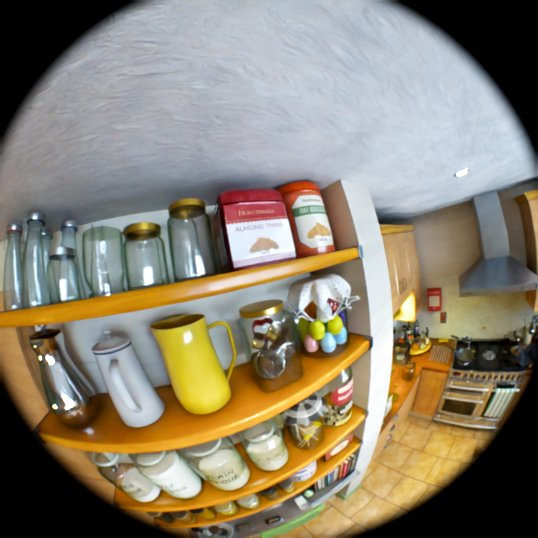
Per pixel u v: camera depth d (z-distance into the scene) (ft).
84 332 0.840
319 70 0.360
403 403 2.622
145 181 0.851
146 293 0.635
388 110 0.528
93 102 0.212
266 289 1.703
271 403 0.855
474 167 0.855
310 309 1.521
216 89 0.415
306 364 1.252
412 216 4.670
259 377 1.192
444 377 2.475
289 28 0.181
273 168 1.128
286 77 0.402
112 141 0.442
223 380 0.940
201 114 0.523
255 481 0.671
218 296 1.479
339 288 1.270
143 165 0.704
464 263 3.182
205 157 0.837
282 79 0.411
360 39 0.176
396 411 2.293
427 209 3.609
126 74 0.196
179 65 0.260
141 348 1.086
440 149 0.762
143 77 0.244
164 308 1.247
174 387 0.791
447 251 3.773
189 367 0.804
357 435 1.373
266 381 1.121
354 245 1.453
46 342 0.372
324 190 1.642
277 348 1.069
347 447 1.247
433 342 3.993
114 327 1.004
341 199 1.481
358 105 0.537
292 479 0.888
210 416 0.758
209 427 0.657
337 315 1.356
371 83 0.381
